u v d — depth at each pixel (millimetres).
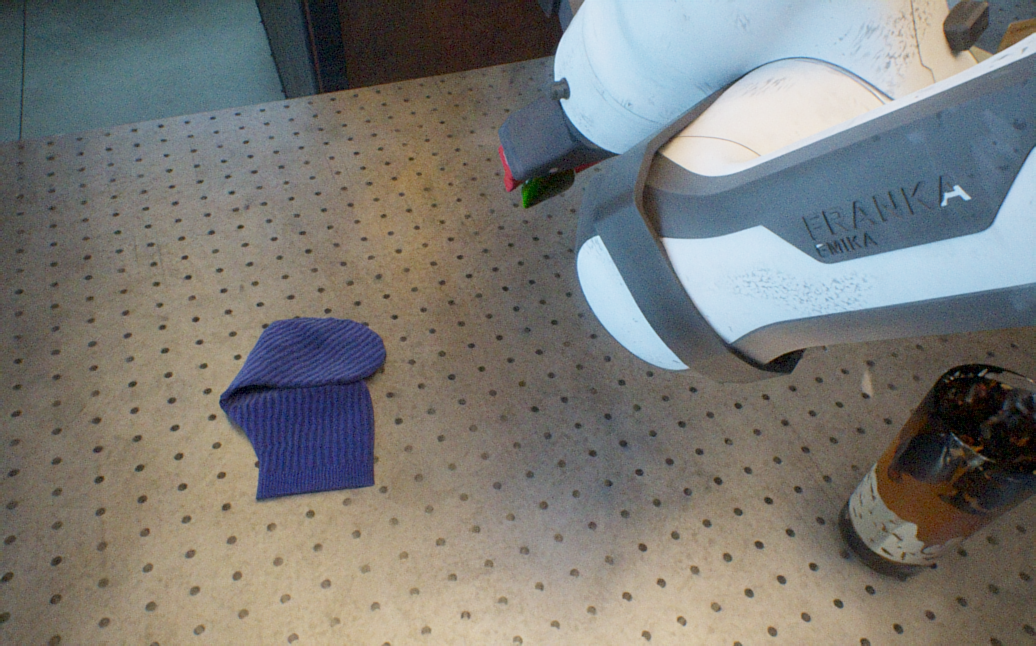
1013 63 162
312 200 708
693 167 261
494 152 772
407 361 589
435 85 846
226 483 513
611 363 597
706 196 235
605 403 572
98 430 536
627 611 470
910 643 468
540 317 626
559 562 488
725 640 462
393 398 565
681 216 246
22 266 634
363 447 531
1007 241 170
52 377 564
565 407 567
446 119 805
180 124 773
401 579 476
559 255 676
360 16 1031
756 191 217
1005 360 620
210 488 511
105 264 641
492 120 808
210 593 465
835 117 273
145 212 685
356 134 779
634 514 513
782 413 574
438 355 594
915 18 266
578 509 513
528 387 578
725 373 277
